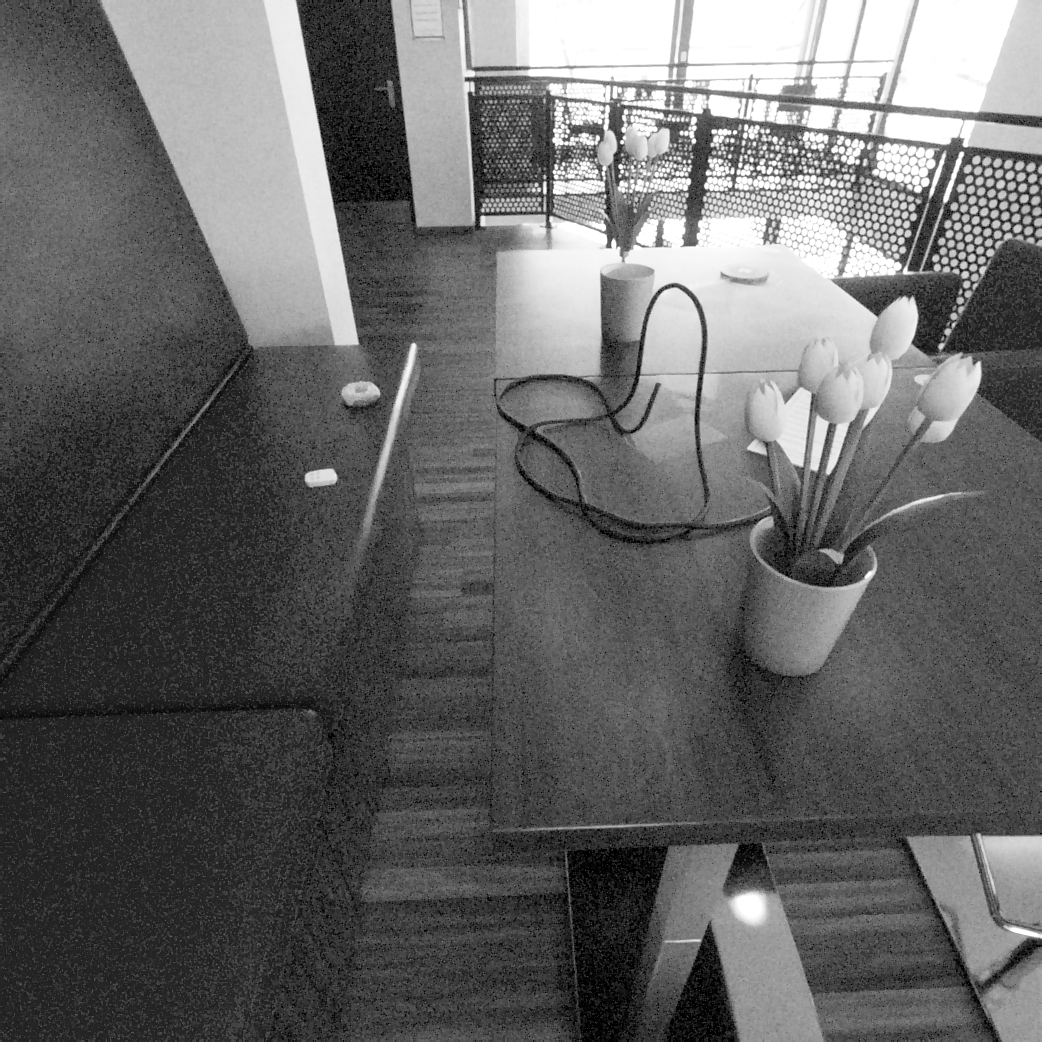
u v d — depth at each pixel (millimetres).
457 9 4691
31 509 1031
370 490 1296
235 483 1315
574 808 415
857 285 1369
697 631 534
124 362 1305
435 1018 1187
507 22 6486
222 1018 608
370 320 4011
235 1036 606
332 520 1215
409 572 2079
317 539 1171
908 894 1343
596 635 532
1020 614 544
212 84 1642
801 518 465
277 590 1069
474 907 1335
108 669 941
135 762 820
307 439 1449
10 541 985
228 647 972
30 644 1001
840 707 474
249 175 1770
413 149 5225
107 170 1338
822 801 417
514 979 1233
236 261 1907
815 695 482
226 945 655
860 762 438
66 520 1101
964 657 509
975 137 5286
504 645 525
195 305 1606
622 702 480
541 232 5643
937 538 625
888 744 449
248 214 1830
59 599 1069
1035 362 1046
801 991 1203
